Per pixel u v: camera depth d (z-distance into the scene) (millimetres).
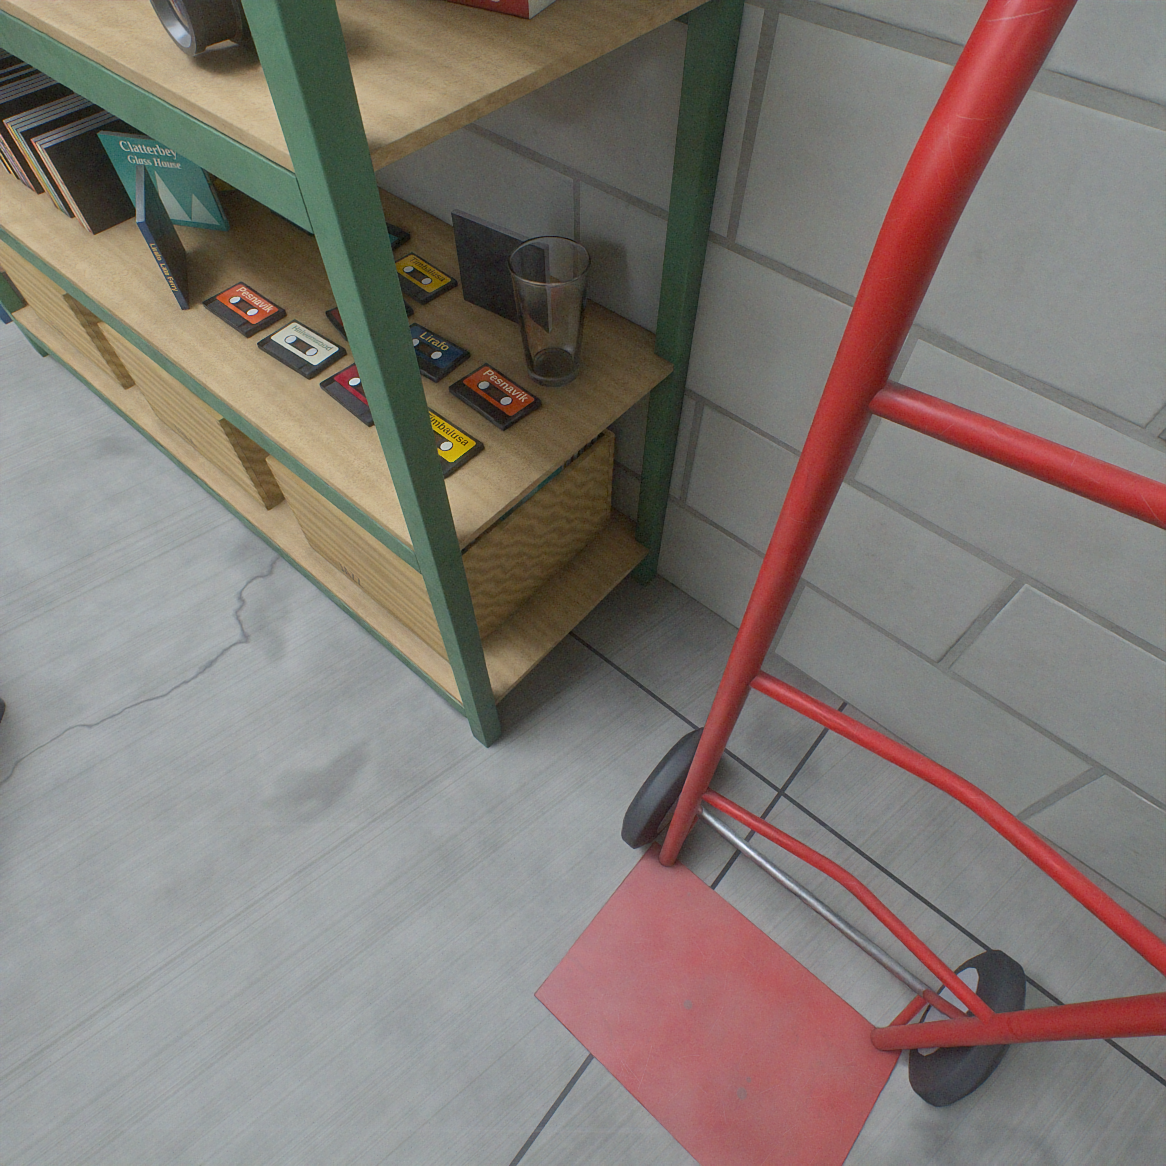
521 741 1206
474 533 793
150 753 1193
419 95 491
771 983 1006
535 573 1182
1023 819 1128
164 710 1235
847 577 1039
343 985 1011
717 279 858
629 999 996
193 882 1084
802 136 689
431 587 825
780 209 750
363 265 488
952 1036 753
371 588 1172
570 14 565
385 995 1004
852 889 751
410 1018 989
